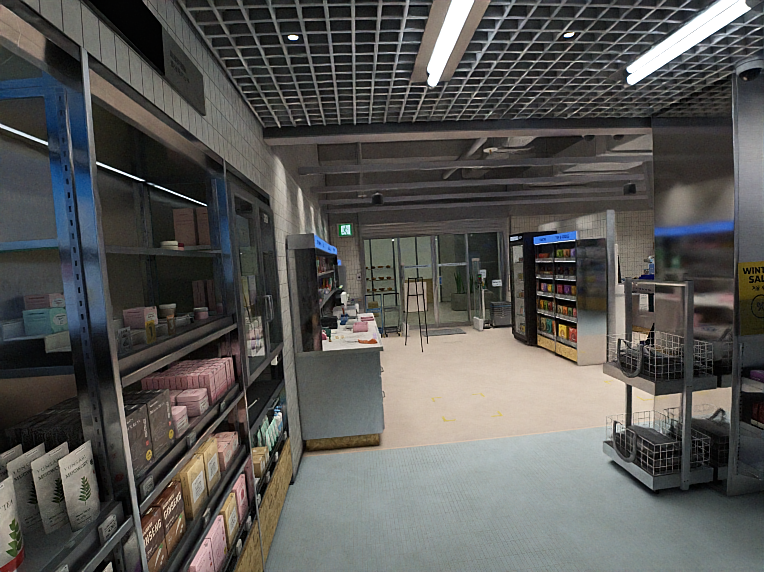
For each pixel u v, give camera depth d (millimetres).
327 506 2450
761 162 2076
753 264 2110
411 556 1980
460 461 2907
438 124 2565
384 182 8243
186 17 1344
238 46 1540
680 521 2069
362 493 2572
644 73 1858
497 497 2432
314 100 2136
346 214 8232
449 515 2290
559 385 4427
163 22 1166
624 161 4349
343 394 3182
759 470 2119
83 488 770
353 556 2004
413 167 4171
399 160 6937
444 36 1556
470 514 2285
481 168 7258
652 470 2342
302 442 3213
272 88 1956
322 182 7332
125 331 968
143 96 1036
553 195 8550
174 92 1226
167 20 1193
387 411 3991
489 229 8406
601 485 2470
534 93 2227
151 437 1025
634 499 2298
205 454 1358
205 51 1522
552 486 2504
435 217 8164
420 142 6762
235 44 1525
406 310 6914
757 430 2063
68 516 739
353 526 2243
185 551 1125
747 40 1694
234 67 1701
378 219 8075
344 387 3178
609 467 2671
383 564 1936
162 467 1042
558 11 1463
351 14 1388
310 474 2849
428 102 2266
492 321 8366
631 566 1798
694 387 2240
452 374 5132
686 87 2164
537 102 2317
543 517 2209
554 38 1620
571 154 5829
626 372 2463
